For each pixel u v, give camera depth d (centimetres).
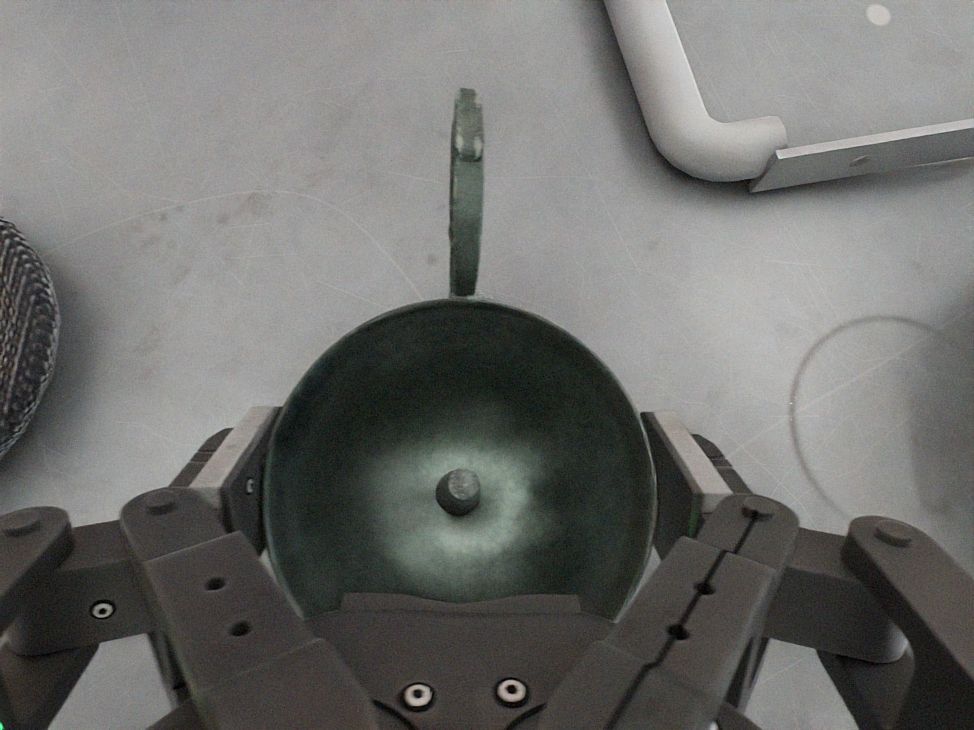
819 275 21.6
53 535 9.3
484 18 23.1
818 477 20.1
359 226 21.1
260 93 22.0
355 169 21.5
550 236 21.4
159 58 22.0
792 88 23.2
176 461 19.1
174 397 19.5
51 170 20.9
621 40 22.2
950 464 20.4
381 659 7.4
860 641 9.8
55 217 20.6
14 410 17.2
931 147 21.1
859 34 23.9
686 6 23.7
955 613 8.1
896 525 9.7
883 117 23.2
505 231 21.3
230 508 11.0
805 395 20.7
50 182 20.8
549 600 8.6
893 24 24.1
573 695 6.0
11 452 18.9
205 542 8.5
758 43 23.6
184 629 7.0
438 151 21.8
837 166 21.3
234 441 12.4
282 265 20.6
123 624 10.0
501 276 21.0
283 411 12.8
